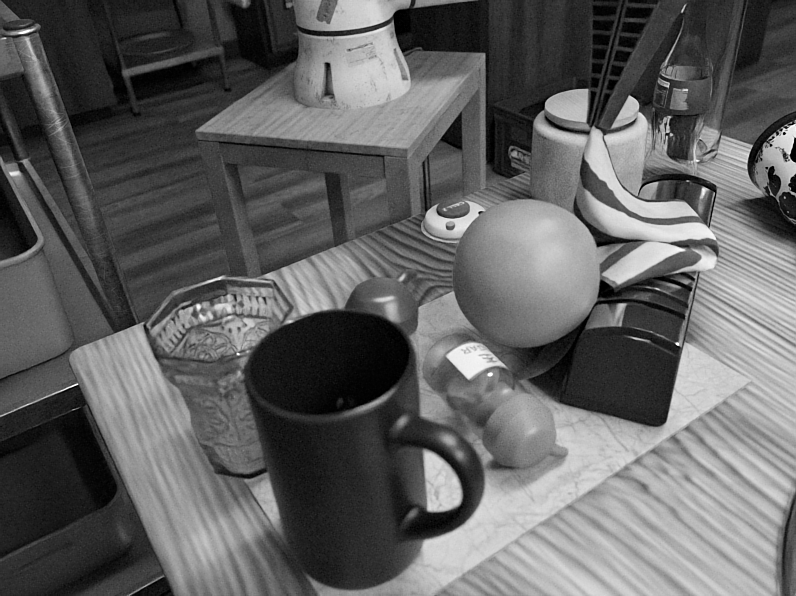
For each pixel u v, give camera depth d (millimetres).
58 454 1195
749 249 619
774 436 447
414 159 1053
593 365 449
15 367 819
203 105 3141
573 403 473
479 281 444
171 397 517
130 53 3164
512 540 397
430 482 433
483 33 2222
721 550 385
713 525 398
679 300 464
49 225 1120
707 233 501
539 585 376
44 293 800
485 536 400
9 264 754
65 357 843
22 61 603
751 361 504
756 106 2694
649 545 391
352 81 1139
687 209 533
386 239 677
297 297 609
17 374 823
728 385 482
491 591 375
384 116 1122
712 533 394
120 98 3298
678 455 440
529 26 2276
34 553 932
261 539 412
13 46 595
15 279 770
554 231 435
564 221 442
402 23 3746
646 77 2705
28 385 806
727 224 655
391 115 1123
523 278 430
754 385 485
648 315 445
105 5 2829
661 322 440
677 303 459
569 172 641
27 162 1276
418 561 390
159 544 415
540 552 392
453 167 2452
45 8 2720
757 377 491
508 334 453
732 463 432
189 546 412
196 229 2224
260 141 1099
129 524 1024
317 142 1064
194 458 467
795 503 400
